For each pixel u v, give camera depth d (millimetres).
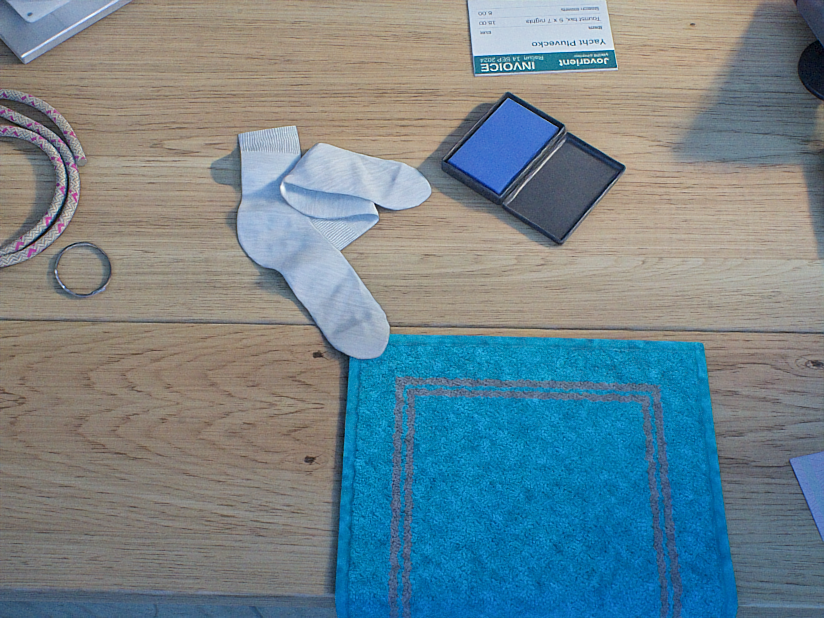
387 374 908
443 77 1068
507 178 991
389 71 1073
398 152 1025
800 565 829
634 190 1000
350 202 987
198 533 848
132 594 829
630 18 1102
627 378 903
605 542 836
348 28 1101
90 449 883
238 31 1101
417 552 834
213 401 903
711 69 1068
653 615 818
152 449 883
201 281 959
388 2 1118
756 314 935
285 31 1100
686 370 906
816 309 937
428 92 1059
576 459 869
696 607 813
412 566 828
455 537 839
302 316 940
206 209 996
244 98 1059
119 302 950
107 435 889
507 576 821
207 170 1017
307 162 1005
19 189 1010
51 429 892
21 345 930
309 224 982
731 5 1109
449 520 846
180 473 872
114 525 852
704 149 1021
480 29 1095
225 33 1100
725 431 883
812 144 1022
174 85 1068
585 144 1017
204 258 970
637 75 1066
